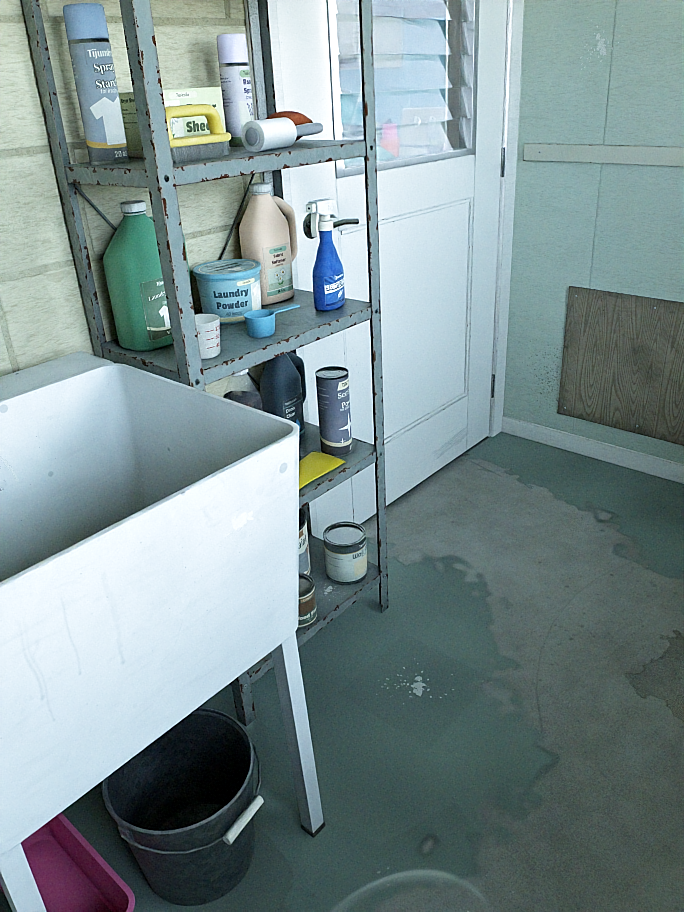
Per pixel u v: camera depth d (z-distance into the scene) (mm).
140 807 1307
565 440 2661
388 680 1689
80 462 1214
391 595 1970
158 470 1238
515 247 2507
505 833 1325
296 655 1131
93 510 1254
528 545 2148
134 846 1158
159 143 1033
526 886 1233
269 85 1503
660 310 2250
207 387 1641
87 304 1329
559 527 2225
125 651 821
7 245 1210
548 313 2521
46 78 1142
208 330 1245
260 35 1467
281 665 1124
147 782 1320
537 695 1624
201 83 1408
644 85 2035
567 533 2194
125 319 1300
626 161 2139
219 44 1326
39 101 1182
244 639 991
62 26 1175
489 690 1645
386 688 1667
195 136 1151
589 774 1429
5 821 763
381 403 1641
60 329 1327
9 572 1158
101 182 1153
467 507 2356
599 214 2268
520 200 2427
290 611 1057
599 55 2083
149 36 975
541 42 2177
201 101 1288
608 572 2012
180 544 834
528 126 2309
